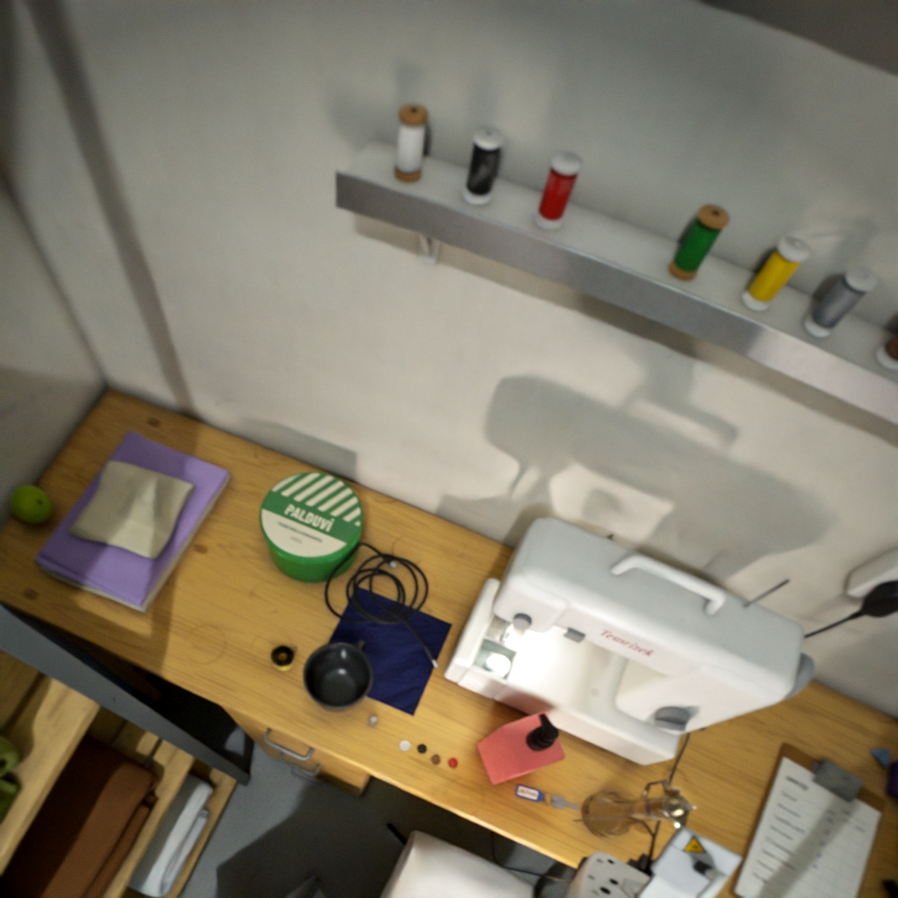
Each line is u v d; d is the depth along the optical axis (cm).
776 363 37.8
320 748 74.7
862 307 37.5
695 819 73.9
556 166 34.7
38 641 45.3
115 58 41.9
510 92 35.0
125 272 64.9
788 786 75.1
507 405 60.6
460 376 59.7
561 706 68.6
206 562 81.2
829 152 30.7
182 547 80.3
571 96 33.9
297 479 76.9
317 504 75.9
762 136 31.5
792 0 25.4
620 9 28.9
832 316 35.4
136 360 80.4
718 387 48.2
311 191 47.2
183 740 88.5
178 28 38.3
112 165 51.8
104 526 78.0
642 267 38.0
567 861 71.9
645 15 28.7
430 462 74.8
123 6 37.9
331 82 38.5
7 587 78.9
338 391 69.7
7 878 82.0
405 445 73.8
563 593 51.7
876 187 31.1
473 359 57.0
